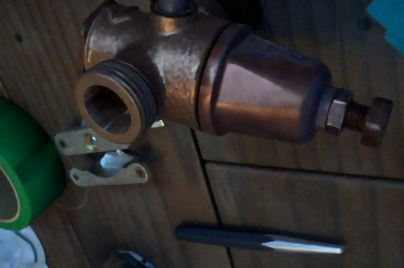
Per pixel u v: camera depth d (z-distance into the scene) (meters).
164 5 0.162
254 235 0.288
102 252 0.398
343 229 0.262
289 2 0.208
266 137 0.166
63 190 0.373
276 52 0.160
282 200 0.271
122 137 0.163
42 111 0.334
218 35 0.161
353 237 0.261
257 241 0.285
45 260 0.457
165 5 0.162
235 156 0.271
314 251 0.268
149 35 0.168
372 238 0.255
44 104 0.328
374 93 0.212
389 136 0.219
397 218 0.241
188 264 0.349
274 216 0.281
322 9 0.203
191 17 0.163
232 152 0.270
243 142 0.262
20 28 0.299
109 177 0.307
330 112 0.155
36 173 0.335
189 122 0.169
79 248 0.413
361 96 0.215
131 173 0.294
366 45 0.202
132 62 0.160
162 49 0.162
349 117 0.155
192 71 0.158
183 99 0.162
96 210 0.369
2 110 0.337
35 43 0.299
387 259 0.258
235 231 0.296
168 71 0.161
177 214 0.324
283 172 0.262
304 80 0.152
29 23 0.292
